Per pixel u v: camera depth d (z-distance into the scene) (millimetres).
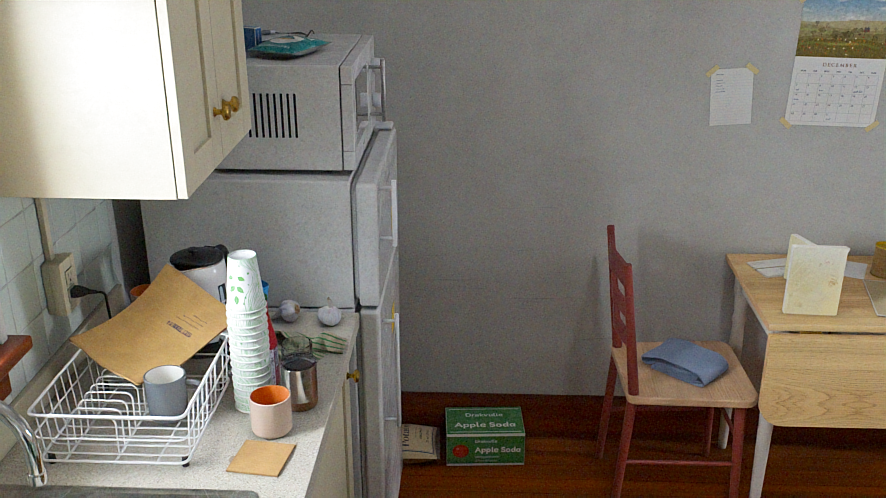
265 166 2334
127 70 1647
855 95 2995
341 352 2176
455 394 3462
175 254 2152
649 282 3271
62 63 1647
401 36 2980
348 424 2454
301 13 2964
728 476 3282
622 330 2914
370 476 2623
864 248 3193
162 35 1623
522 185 3154
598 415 3461
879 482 3252
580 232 3210
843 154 3072
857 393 2757
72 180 1729
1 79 1662
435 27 2965
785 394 2767
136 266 2518
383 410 2563
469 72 3015
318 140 2303
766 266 3085
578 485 3233
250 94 2266
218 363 2138
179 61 1675
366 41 2554
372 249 2360
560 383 3438
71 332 2111
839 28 2918
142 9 1606
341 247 2361
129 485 1717
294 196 2314
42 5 1609
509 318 3345
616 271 2860
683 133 3065
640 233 3203
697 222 3180
